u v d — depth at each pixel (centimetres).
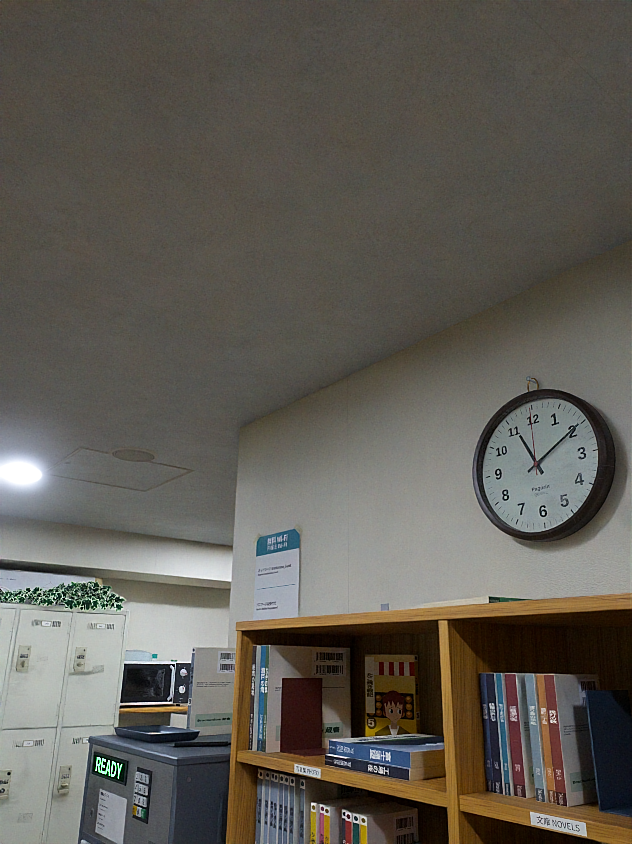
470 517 132.8
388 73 85.8
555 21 78.6
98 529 380.5
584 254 122.7
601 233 116.7
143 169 103.1
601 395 116.0
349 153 99.3
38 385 184.7
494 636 96.9
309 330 152.1
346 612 155.4
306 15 78.3
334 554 163.6
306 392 186.8
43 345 161.2
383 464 156.8
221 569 423.9
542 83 86.9
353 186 106.1
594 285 122.1
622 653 100.5
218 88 88.4
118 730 157.2
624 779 80.1
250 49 82.7
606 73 85.3
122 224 116.2
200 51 83.1
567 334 124.3
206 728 163.7
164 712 411.5
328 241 120.0
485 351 139.5
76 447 237.9
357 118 92.9
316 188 106.7
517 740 85.3
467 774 86.2
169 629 433.2
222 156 100.2
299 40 81.4
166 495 304.5
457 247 121.2
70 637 342.6
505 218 113.2
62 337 157.1
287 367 171.2
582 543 112.6
